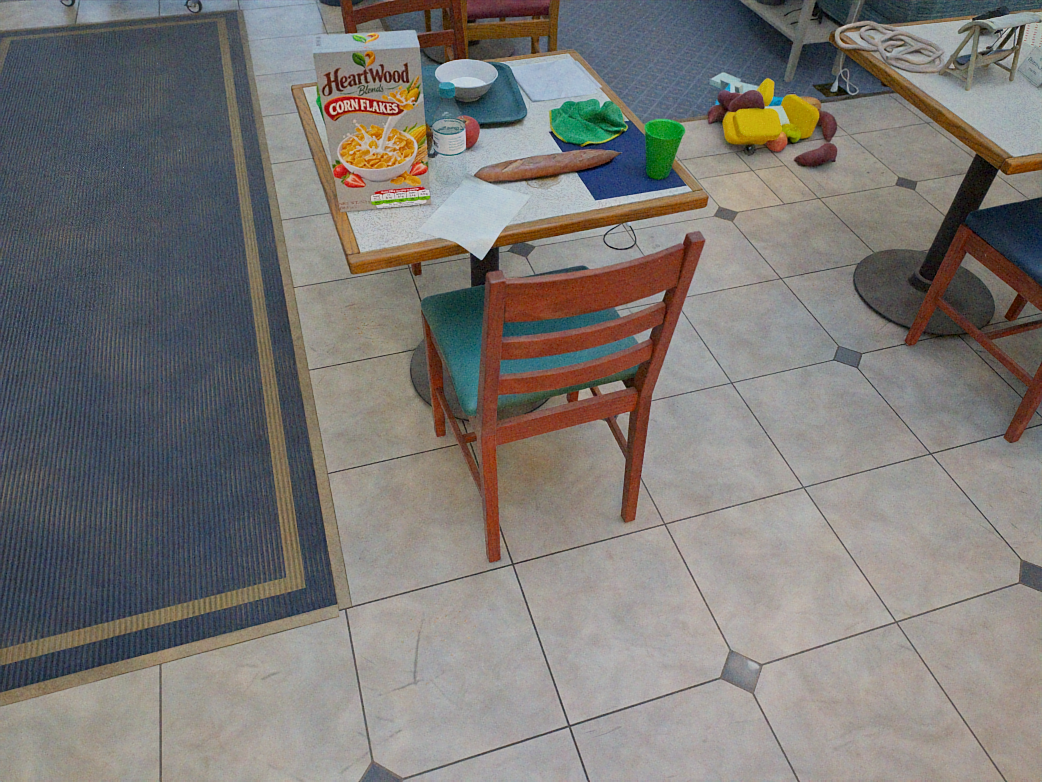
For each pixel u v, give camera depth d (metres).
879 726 1.639
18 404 2.193
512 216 1.571
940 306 2.297
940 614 1.820
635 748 1.596
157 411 2.188
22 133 3.204
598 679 1.693
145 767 1.548
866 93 3.636
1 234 2.731
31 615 1.762
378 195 1.554
